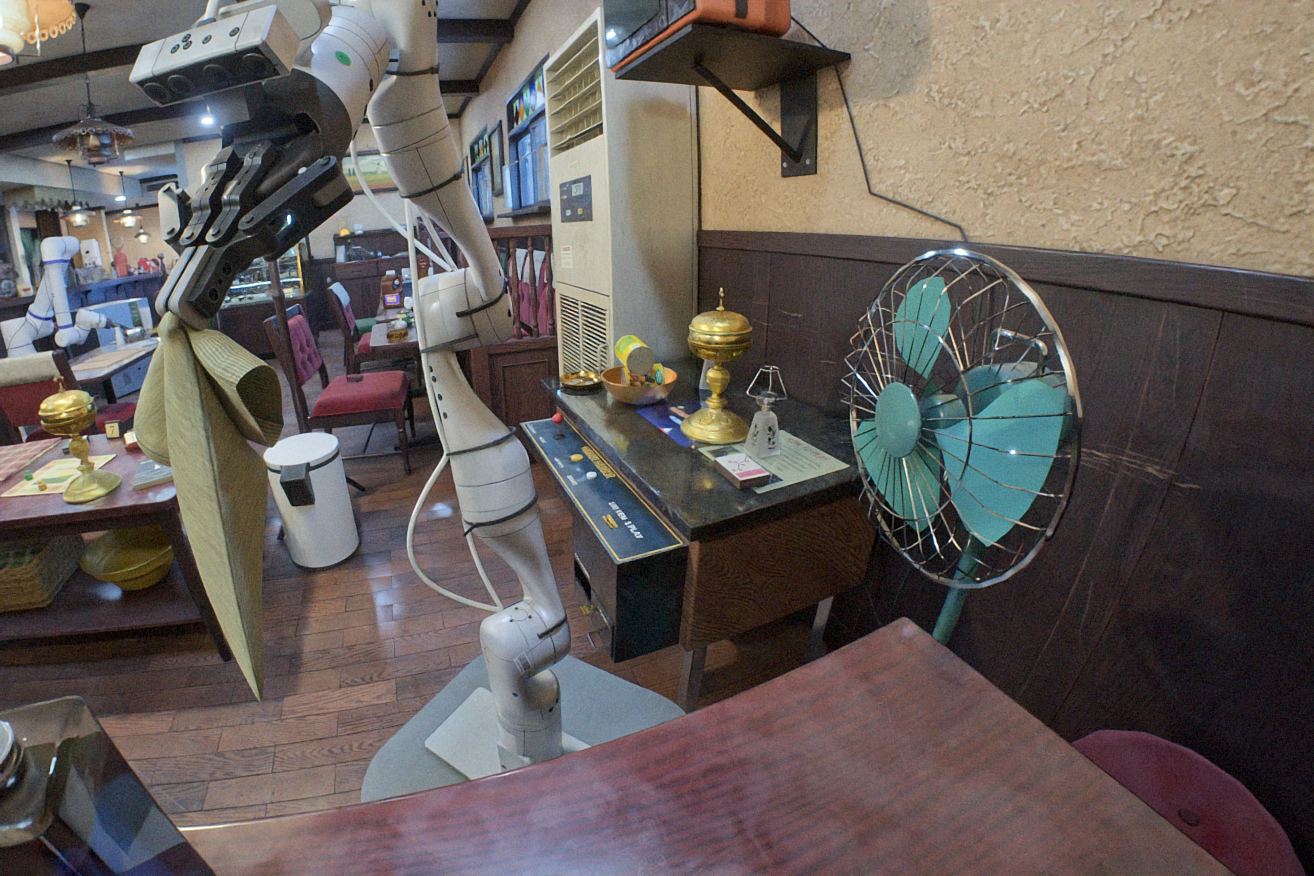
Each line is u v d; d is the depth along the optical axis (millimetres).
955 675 266
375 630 1369
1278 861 228
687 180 1500
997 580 336
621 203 1465
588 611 941
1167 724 439
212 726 1021
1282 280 323
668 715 759
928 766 214
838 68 929
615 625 850
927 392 435
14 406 1816
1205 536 420
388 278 3123
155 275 6798
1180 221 428
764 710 273
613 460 1035
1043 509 650
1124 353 517
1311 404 309
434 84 403
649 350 1216
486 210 4751
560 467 1159
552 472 1145
